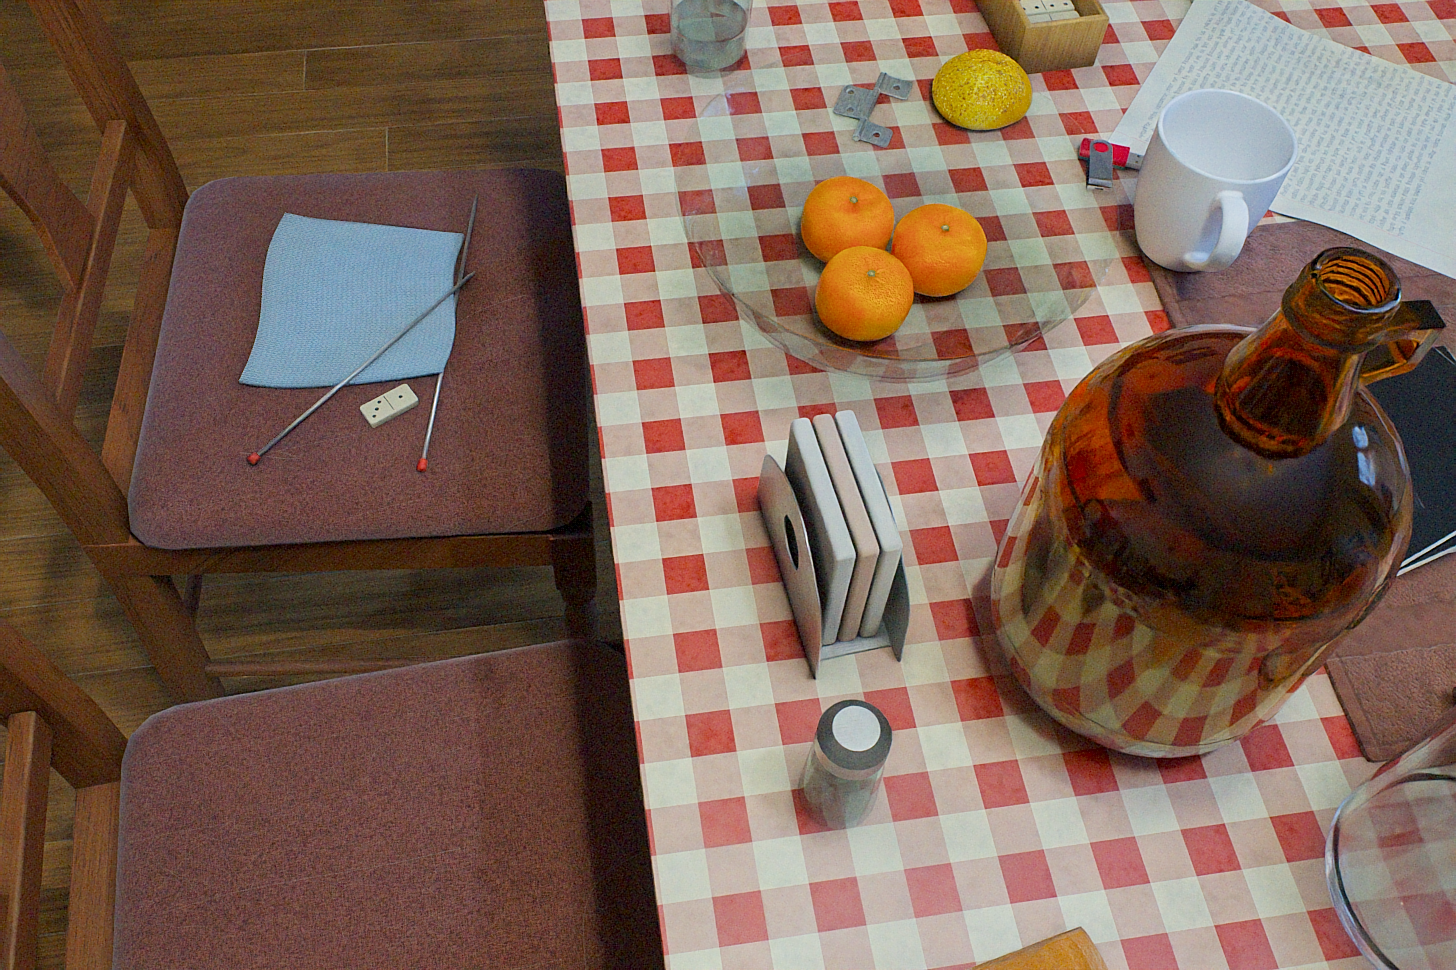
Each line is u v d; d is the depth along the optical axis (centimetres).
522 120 208.9
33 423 100.2
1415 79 104.2
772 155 96.8
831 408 84.0
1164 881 67.9
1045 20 102.1
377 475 115.0
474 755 101.1
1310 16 108.3
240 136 204.4
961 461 82.1
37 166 106.8
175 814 97.7
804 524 71.9
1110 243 93.1
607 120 98.2
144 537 113.2
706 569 77.1
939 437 83.1
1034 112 100.5
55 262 109.5
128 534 115.3
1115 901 67.2
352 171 201.1
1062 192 95.7
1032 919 66.6
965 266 85.5
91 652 155.3
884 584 69.6
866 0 107.3
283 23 219.7
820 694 73.0
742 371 85.4
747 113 99.2
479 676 105.0
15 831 86.2
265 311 122.9
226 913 93.9
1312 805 70.5
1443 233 94.1
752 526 78.9
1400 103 102.4
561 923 94.4
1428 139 100.3
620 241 91.4
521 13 223.5
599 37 103.4
